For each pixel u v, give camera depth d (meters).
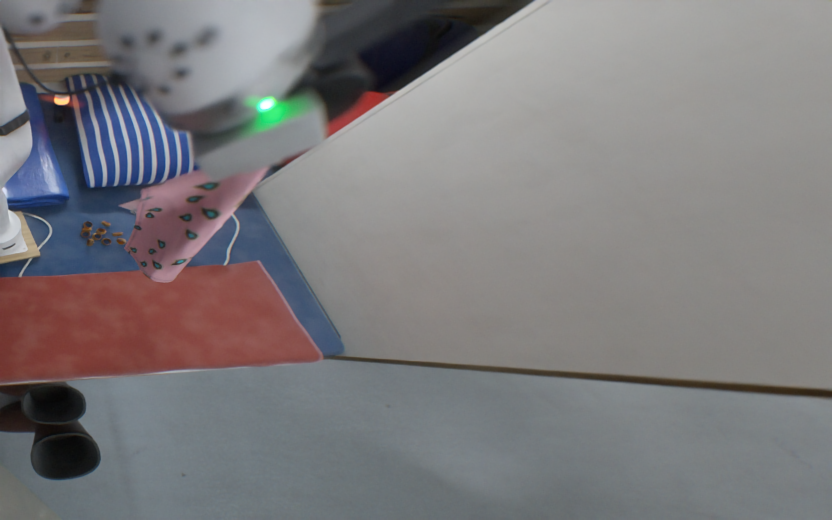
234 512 0.809
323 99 0.148
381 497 0.823
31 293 0.559
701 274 0.242
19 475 0.850
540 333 0.321
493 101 0.336
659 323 0.260
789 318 0.216
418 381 0.966
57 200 0.646
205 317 0.536
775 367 0.221
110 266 0.588
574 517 0.801
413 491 0.829
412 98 0.403
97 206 0.660
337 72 0.135
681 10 0.239
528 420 0.911
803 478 0.840
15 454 0.874
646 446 0.878
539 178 0.312
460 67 0.358
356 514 0.806
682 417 0.913
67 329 0.527
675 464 0.856
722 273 0.235
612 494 0.824
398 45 0.611
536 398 0.940
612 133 0.272
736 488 0.829
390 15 0.117
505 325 0.344
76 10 0.653
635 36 0.258
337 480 0.842
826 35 0.198
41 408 0.713
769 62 0.214
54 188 0.637
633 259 0.268
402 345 0.442
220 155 0.174
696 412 0.920
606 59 0.271
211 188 0.273
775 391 0.234
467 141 0.358
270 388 0.957
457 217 0.373
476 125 0.350
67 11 0.138
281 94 0.147
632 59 0.260
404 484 0.837
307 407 0.931
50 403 0.773
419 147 0.401
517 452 0.872
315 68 0.141
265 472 0.851
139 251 0.453
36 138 0.709
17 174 0.666
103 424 0.911
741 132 0.224
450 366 0.414
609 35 0.269
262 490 0.831
